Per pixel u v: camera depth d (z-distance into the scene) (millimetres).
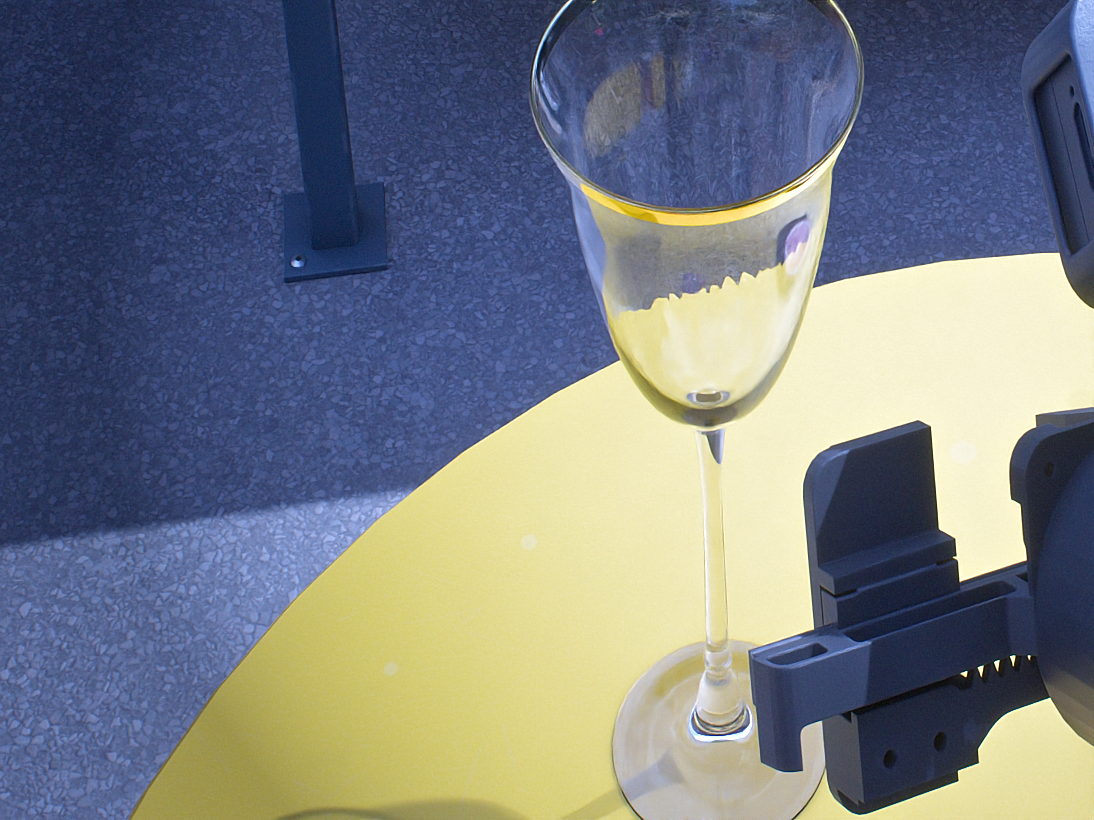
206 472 2046
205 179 2234
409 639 949
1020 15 2367
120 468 2047
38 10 2358
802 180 769
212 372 2106
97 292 2156
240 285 2162
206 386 2098
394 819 904
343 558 970
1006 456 1002
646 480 993
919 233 2205
